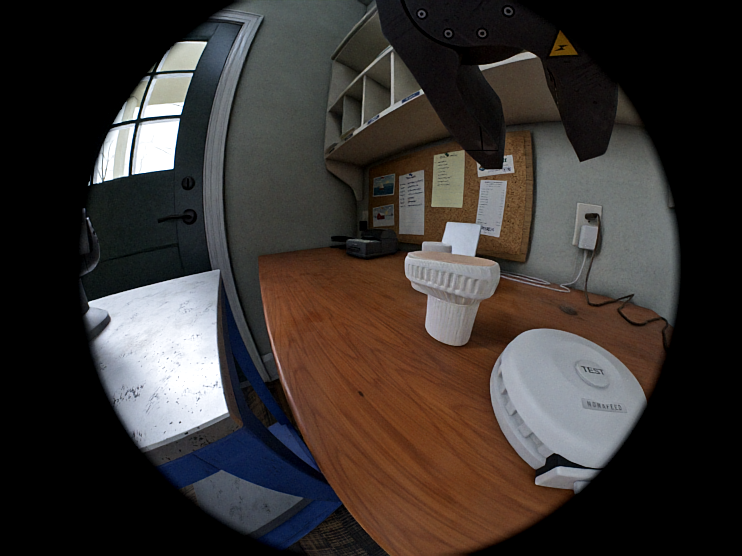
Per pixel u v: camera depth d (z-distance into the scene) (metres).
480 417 0.070
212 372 0.056
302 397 0.088
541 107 0.180
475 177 0.409
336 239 0.795
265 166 0.547
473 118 0.056
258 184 0.551
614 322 0.106
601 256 0.195
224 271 0.514
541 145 0.252
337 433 0.067
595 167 0.162
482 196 0.407
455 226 0.389
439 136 0.450
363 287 0.296
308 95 0.545
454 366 0.118
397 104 0.316
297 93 0.508
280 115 0.506
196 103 0.245
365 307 0.224
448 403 0.085
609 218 0.165
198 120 0.285
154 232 0.288
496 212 0.387
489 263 0.115
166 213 0.312
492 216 0.398
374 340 0.156
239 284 0.580
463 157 0.418
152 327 0.064
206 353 0.066
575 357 0.058
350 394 0.095
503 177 0.348
